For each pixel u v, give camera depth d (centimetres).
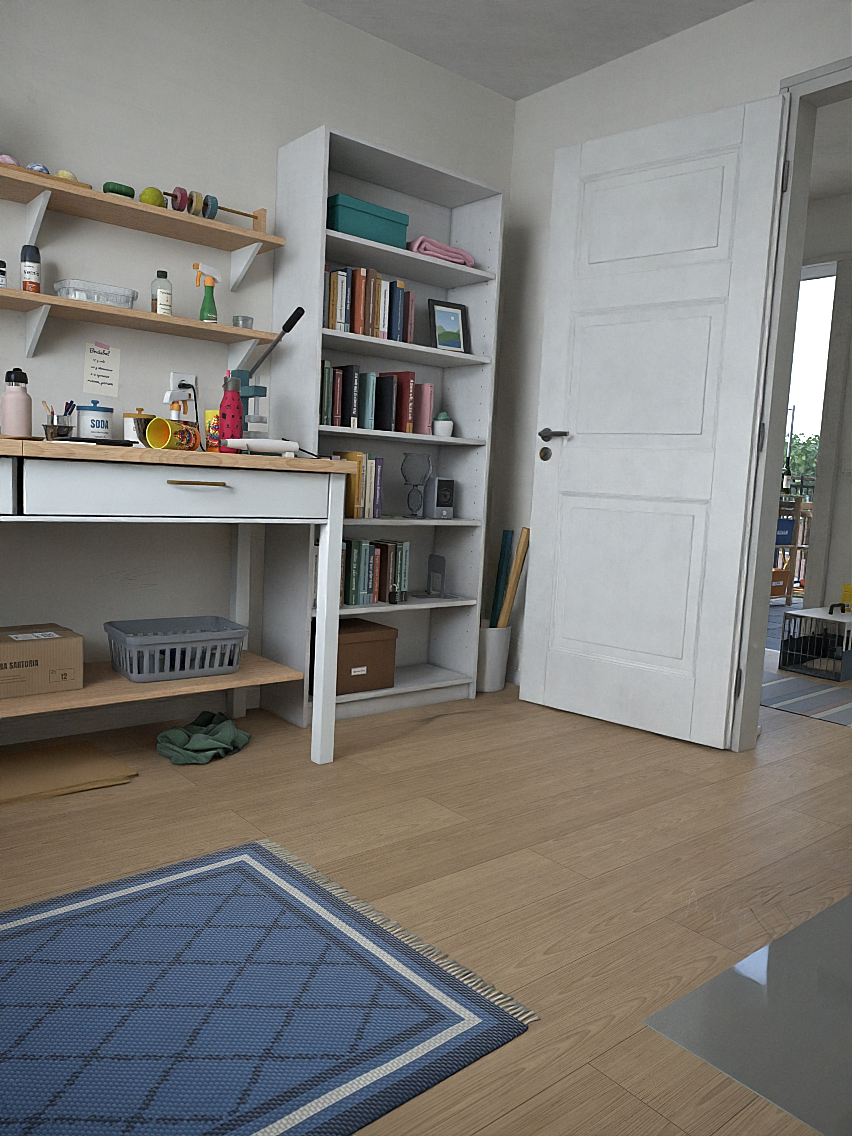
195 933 157.0
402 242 296.3
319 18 294.5
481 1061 127.3
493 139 350.9
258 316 292.7
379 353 314.2
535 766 261.3
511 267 360.9
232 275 283.1
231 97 277.6
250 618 304.2
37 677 224.1
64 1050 124.1
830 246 450.3
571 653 320.6
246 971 146.0
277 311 292.5
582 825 217.8
